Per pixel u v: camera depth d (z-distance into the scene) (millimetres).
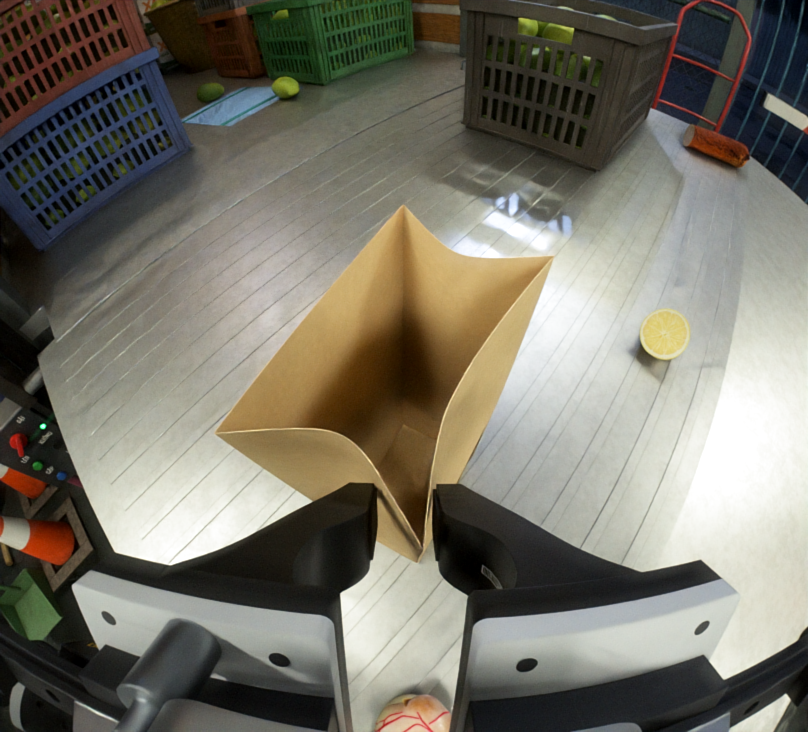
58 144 583
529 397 390
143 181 795
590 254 505
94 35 490
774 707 175
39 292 599
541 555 68
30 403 500
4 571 964
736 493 308
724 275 467
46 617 882
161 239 617
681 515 301
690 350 402
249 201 659
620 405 373
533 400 387
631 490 323
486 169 653
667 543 289
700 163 671
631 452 343
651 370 393
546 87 568
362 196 627
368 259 143
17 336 536
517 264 134
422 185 633
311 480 152
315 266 532
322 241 565
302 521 86
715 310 433
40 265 659
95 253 630
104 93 781
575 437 361
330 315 135
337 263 533
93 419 420
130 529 339
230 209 651
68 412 429
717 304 439
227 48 1160
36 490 1118
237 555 68
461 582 87
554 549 70
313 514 90
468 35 581
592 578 58
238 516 345
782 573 259
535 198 589
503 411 385
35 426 583
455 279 147
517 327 144
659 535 294
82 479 374
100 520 345
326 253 548
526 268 136
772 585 255
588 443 355
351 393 195
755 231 535
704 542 287
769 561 268
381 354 214
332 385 166
